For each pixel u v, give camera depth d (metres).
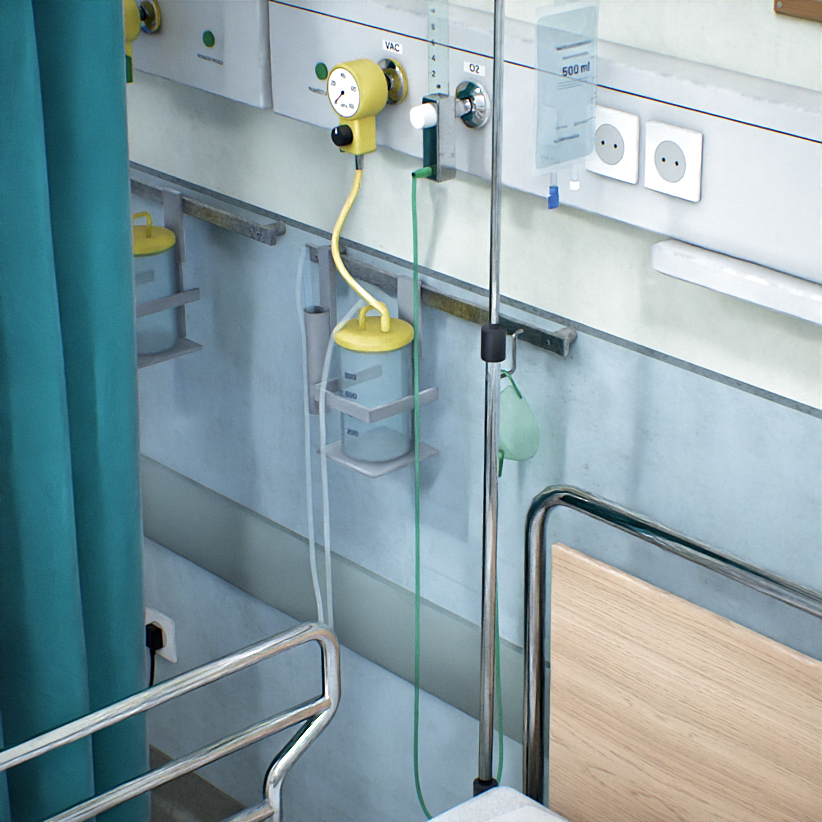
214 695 3.987
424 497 3.376
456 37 2.935
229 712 3.964
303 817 3.874
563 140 2.595
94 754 3.324
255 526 3.704
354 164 3.287
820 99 2.567
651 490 3.001
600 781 2.987
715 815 2.835
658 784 2.901
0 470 3.060
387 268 3.294
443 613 3.398
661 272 2.730
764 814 2.767
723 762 2.797
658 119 2.706
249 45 3.273
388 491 3.440
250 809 2.845
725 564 2.691
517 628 3.294
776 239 2.617
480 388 3.209
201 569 3.905
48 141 2.977
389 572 3.494
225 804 4.053
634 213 2.779
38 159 2.864
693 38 2.731
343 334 3.139
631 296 2.931
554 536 3.176
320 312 3.341
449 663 3.402
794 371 2.754
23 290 2.939
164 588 4.016
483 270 3.136
